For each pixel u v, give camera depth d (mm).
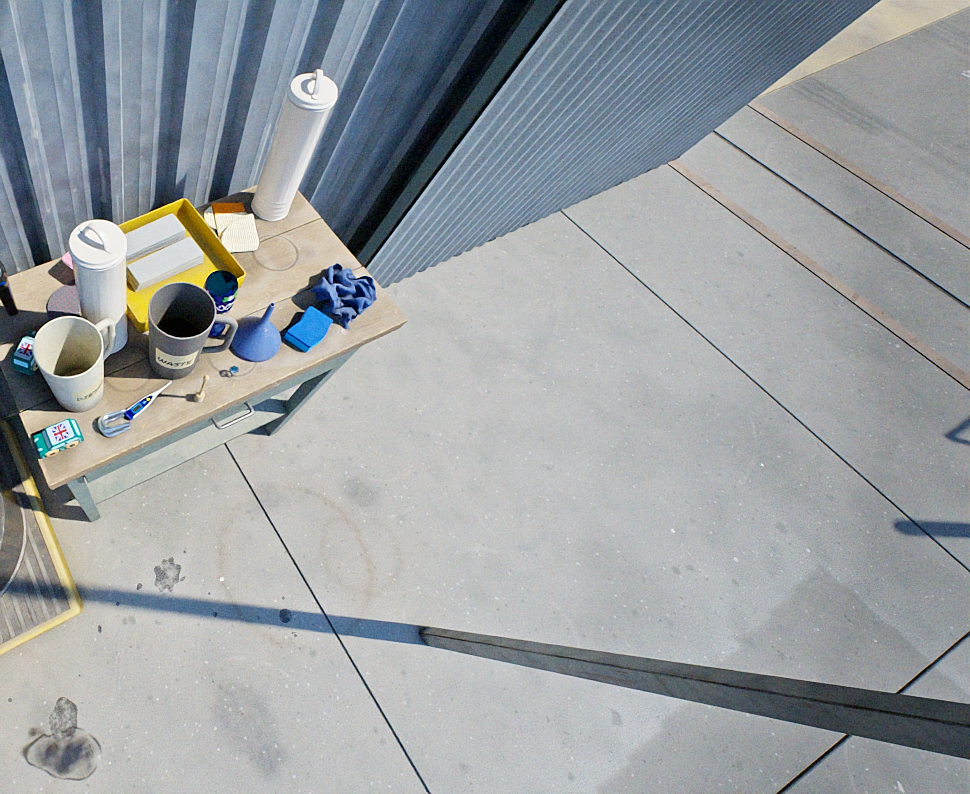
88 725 1436
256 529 1676
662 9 1138
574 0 968
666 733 1429
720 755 1407
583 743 1418
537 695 1469
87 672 1494
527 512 1702
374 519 1691
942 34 2908
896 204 2323
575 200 2209
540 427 1837
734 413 1862
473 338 2004
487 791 1371
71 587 1476
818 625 1551
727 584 1603
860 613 1566
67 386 788
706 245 2215
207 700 1463
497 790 1372
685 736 1426
